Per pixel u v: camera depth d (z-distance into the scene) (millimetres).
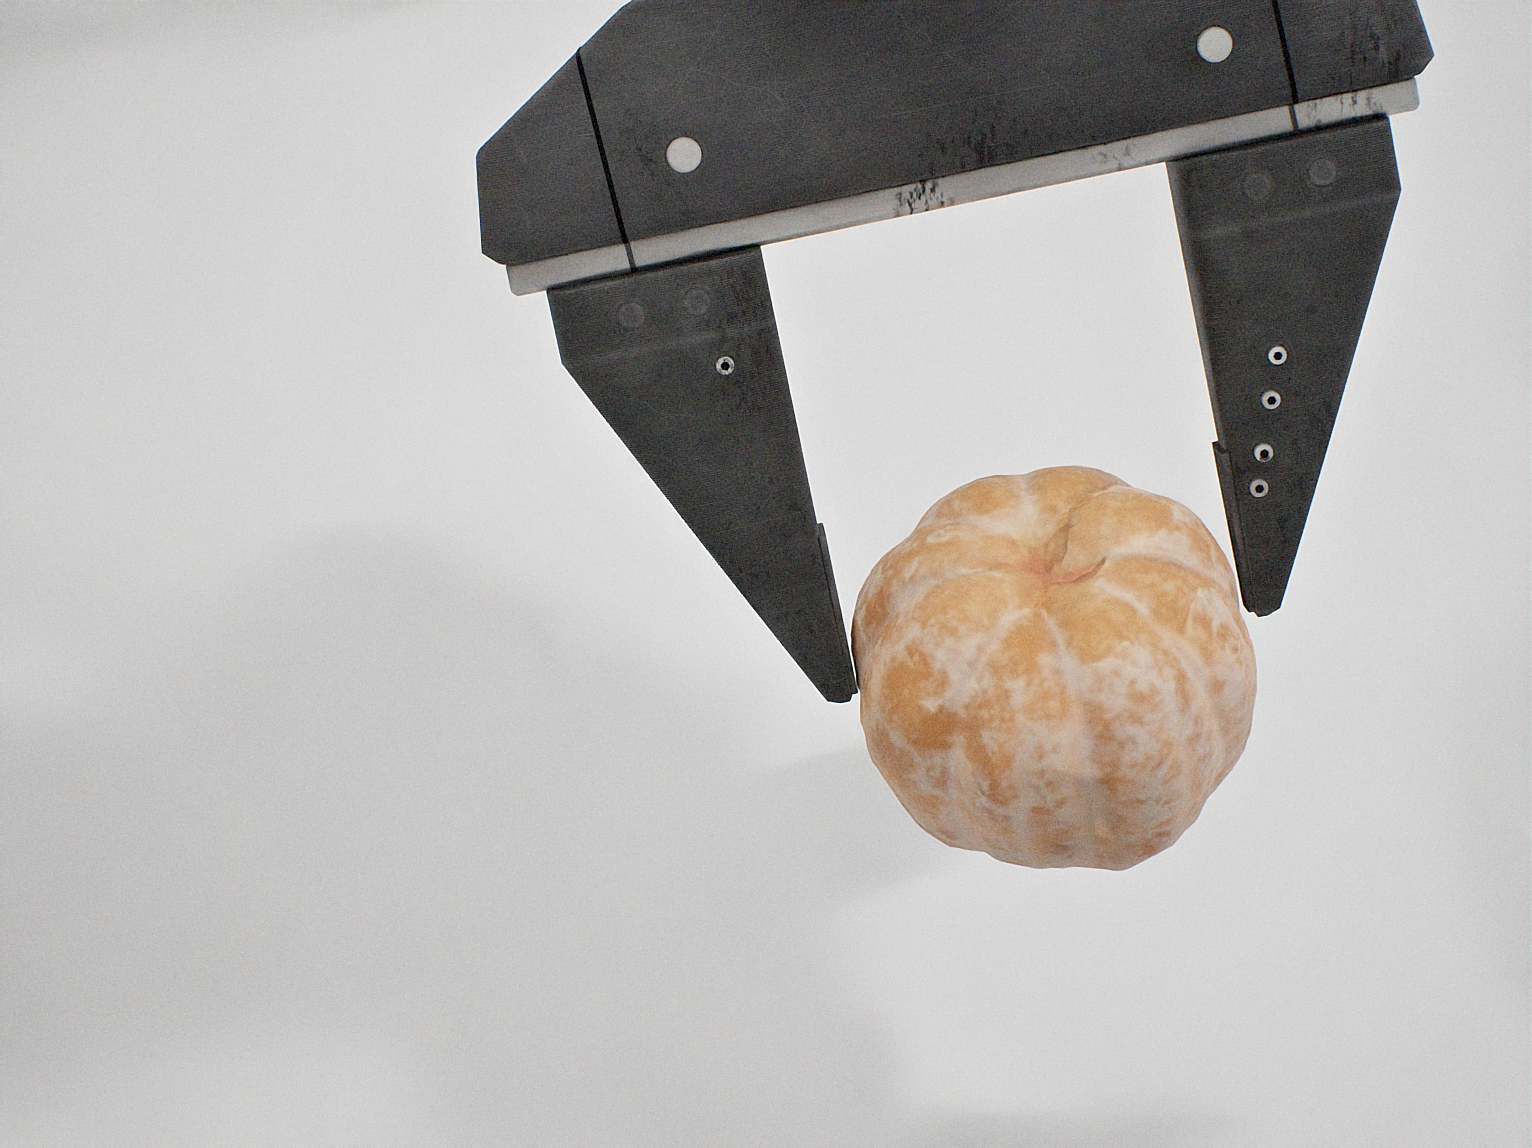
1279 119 653
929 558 657
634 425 656
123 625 917
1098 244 959
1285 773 875
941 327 948
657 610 910
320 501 933
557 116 643
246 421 947
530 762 890
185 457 942
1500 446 919
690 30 640
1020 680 641
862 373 943
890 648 654
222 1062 853
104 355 960
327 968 864
